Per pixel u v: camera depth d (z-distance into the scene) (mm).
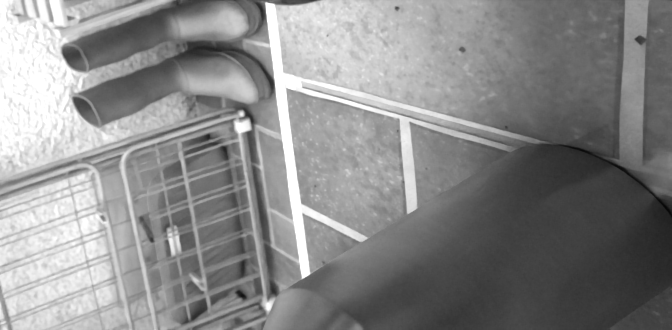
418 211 315
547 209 298
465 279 269
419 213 311
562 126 335
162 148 1712
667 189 311
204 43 1666
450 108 385
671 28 288
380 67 419
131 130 1702
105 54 1415
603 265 289
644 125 307
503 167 331
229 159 1737
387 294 263
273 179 1599
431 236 288
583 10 311
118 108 1459
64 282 1679
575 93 325
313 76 472
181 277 1650
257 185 1665
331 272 282
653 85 299
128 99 1478
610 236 295
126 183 1518
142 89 1507
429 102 396
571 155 327
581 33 315
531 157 332
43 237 1628
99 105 1460
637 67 302
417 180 423
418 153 415
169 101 1749
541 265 279
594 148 327
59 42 1556
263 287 1707
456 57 372
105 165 1530
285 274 1686
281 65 499
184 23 1493
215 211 1730
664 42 291
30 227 1603
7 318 1534
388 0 398
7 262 1589
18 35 1501
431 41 382
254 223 1651
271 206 1642
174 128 1540
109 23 1614
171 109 1756
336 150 476
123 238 1690
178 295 1687
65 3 1502
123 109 1463
